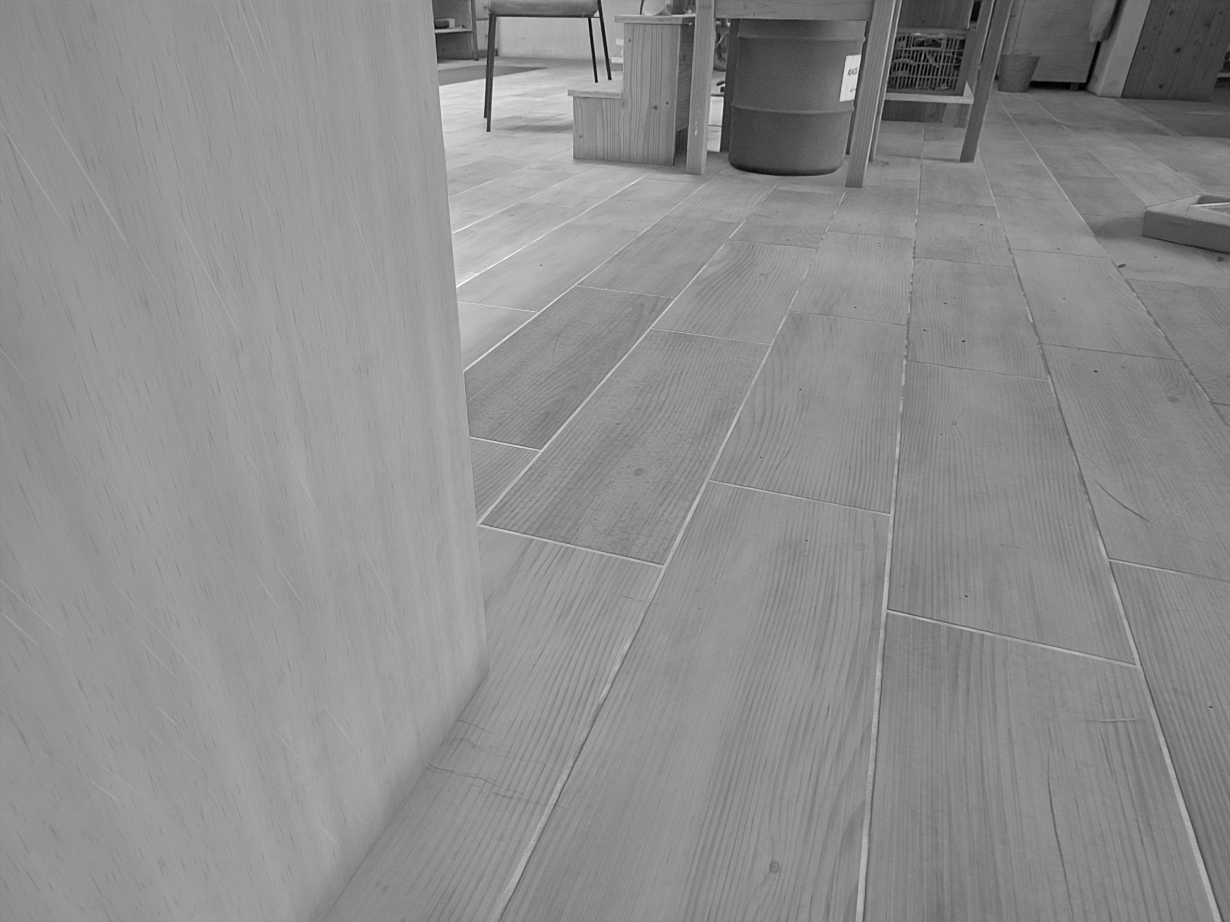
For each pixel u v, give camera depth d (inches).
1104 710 23.52
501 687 23.99
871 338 49.58
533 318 51.90
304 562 14.78
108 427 10.36
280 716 14.95
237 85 11.32
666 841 19.66
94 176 9.56
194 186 10.94
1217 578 29.08
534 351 47.01
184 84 10.50
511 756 21.81
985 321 52.55
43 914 10.79
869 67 84.43
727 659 25.14
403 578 18.38
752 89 93.04
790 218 77.11
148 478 11.11
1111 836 19.94
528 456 36.16
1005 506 33.08
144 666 11.65
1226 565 29.76
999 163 105.94
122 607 11.09
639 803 20.58
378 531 17.00
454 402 19.15
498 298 55.26
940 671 24.81
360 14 13.48
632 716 23.08
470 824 20.00
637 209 79.56
